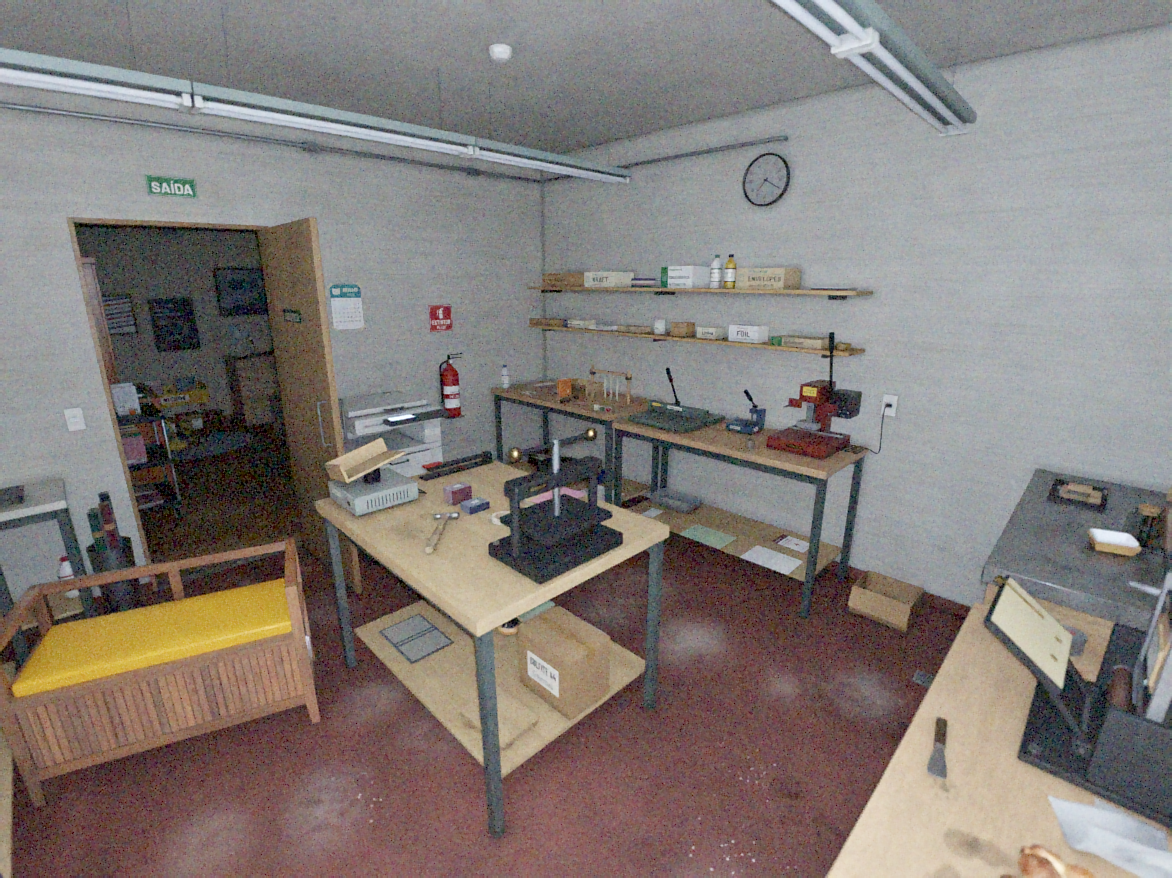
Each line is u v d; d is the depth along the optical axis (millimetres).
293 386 3282
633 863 1705
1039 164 2387
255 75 2672
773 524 3711
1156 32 2043
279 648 2125
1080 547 1808
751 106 3208
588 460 1944
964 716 1253
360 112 3309
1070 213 2346
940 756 1136
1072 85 2254
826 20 1416
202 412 6409
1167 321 2194
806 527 3544
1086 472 2481
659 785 1982
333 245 3561
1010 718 1243
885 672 2556
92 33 2147
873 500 3207
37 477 2739
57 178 2575
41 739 1810
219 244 6861
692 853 1735
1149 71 2081
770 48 2394
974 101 2505
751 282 3234
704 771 2039
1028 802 1033
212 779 1981
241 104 2075
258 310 7311
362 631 2545
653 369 4186
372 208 3691
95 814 1826
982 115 2495
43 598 2062
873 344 3042
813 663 2625
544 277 4502
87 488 2896
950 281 2723
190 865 1672
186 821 1816
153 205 2864
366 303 3792
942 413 2864
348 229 3607
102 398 2871
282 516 4280
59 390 2738
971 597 2928
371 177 3644
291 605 2096
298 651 2152
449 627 2581
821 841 1767
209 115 2955
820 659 2653
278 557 3637
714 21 2148
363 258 3715
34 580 2802
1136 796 995
